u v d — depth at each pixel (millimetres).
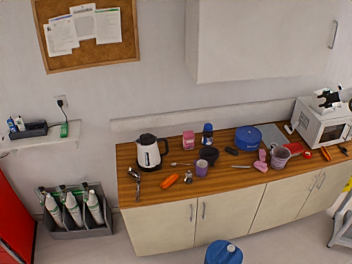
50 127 1679
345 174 1953
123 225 2368
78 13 1312
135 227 1703
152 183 1651
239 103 1956
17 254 1713
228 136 2009
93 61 1514
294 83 1954
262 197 1804
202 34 1252
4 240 1527
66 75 1541
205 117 1914
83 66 1510
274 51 1388
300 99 1936
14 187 2018
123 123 1797
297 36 1353
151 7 1404
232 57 1364
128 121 1796
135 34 1463
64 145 1863
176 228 1812
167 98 1808
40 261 1978
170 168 1754
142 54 1574
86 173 2082
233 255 1746
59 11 1276
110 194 2298
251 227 2075
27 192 2085
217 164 1778
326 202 2189
